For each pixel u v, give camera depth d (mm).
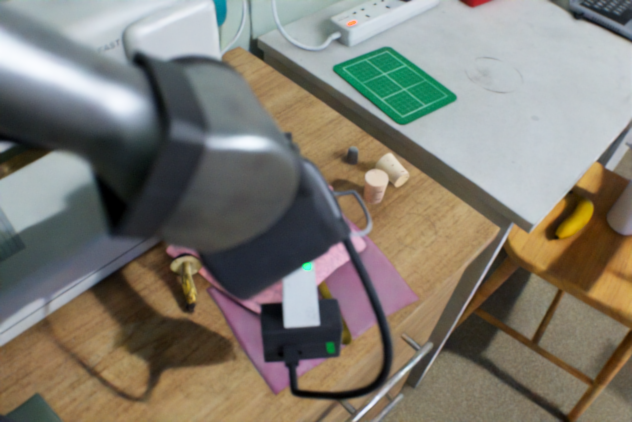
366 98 800
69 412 472
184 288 552
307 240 259
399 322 558
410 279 594
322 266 569
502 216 706
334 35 876
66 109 155
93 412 474
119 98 168
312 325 404
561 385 1272
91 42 409
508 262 1047
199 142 174
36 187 555
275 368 516
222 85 205
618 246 1001
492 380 1276
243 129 189
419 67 863
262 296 555
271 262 260
